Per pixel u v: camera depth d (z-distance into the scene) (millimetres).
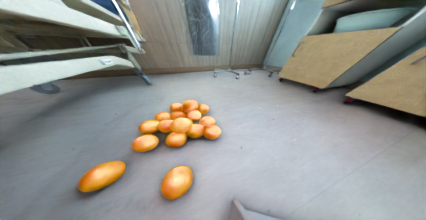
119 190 232
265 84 945
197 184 243
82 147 331
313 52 675
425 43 550
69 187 236
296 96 708
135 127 417
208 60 1355
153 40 999
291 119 474
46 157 300
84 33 731
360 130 412
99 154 310
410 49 590
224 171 270
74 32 713
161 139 363
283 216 198
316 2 894
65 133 385
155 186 239
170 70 1298
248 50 1421
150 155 308
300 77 798
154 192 229
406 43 517
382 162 295
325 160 299
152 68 1213
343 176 261
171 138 300
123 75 1171
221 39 1190
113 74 1130
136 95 700
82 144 342
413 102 412
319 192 232
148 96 687
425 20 405
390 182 250
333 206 211
